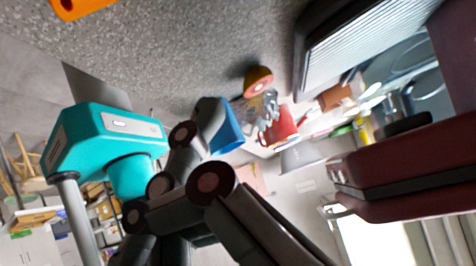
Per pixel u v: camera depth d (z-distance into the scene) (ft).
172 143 0.284
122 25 0.546
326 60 0.837
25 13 0.447
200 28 0.640
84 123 1.145
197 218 0.175
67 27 0.505
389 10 0.652
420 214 0.616
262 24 0.710
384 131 0.771
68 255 12.318
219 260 7.957
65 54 0.574
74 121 1.145
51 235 10.791
